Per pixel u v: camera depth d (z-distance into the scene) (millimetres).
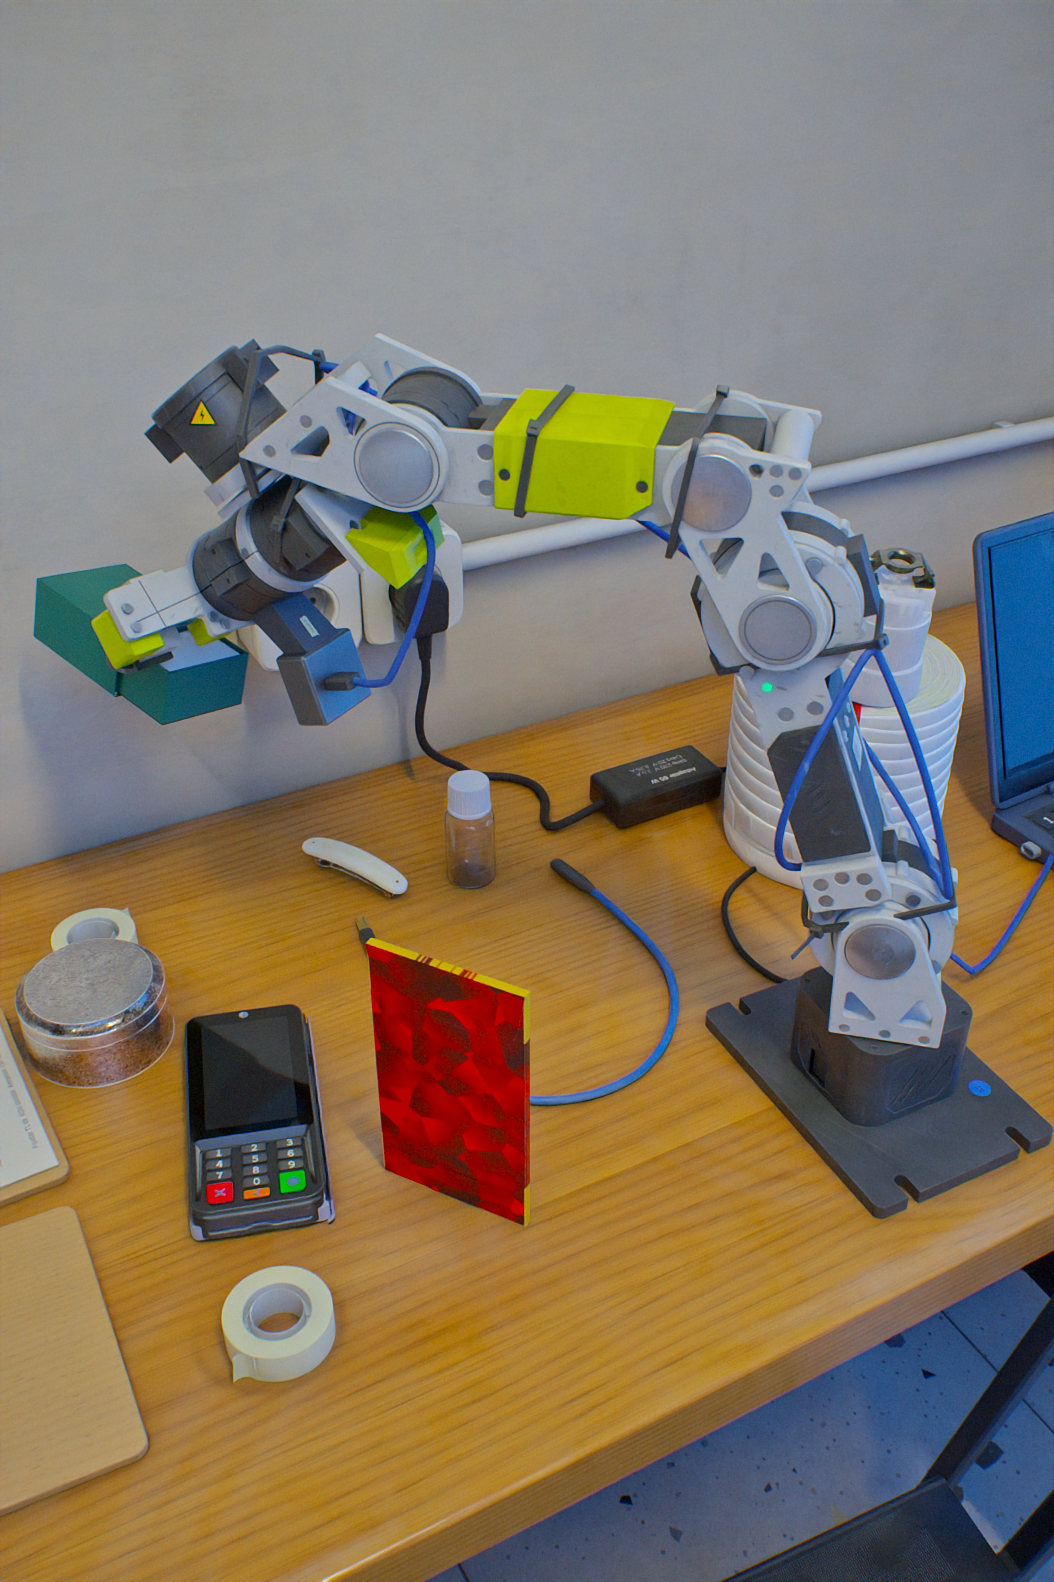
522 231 1021
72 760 1053
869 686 965
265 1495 668
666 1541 1409
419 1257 780
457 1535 666
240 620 822
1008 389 1324
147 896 1042
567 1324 745
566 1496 697
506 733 1228
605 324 1089
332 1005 947
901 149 1140
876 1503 1441
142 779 1089
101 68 843
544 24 956
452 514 1106
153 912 1027
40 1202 810
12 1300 749
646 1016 938
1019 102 1172
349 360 754
